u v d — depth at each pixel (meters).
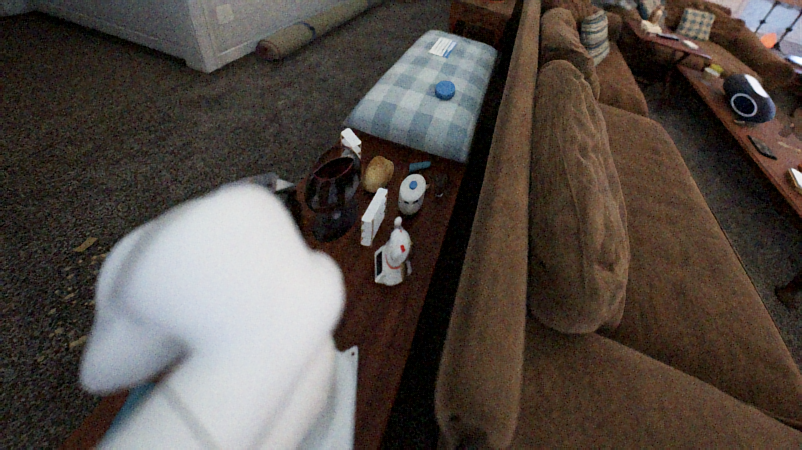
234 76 1.430
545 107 0.698
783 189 1.194
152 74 1.320
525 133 0.619
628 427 0.334
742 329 0.628
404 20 2.429
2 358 0.600
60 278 0.715
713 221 0.884
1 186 0.845
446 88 0.822
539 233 0.454
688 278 0.699
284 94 1.407
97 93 1.172
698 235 0.814
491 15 1.413
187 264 0.168
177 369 0.164
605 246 0.446
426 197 0.683
